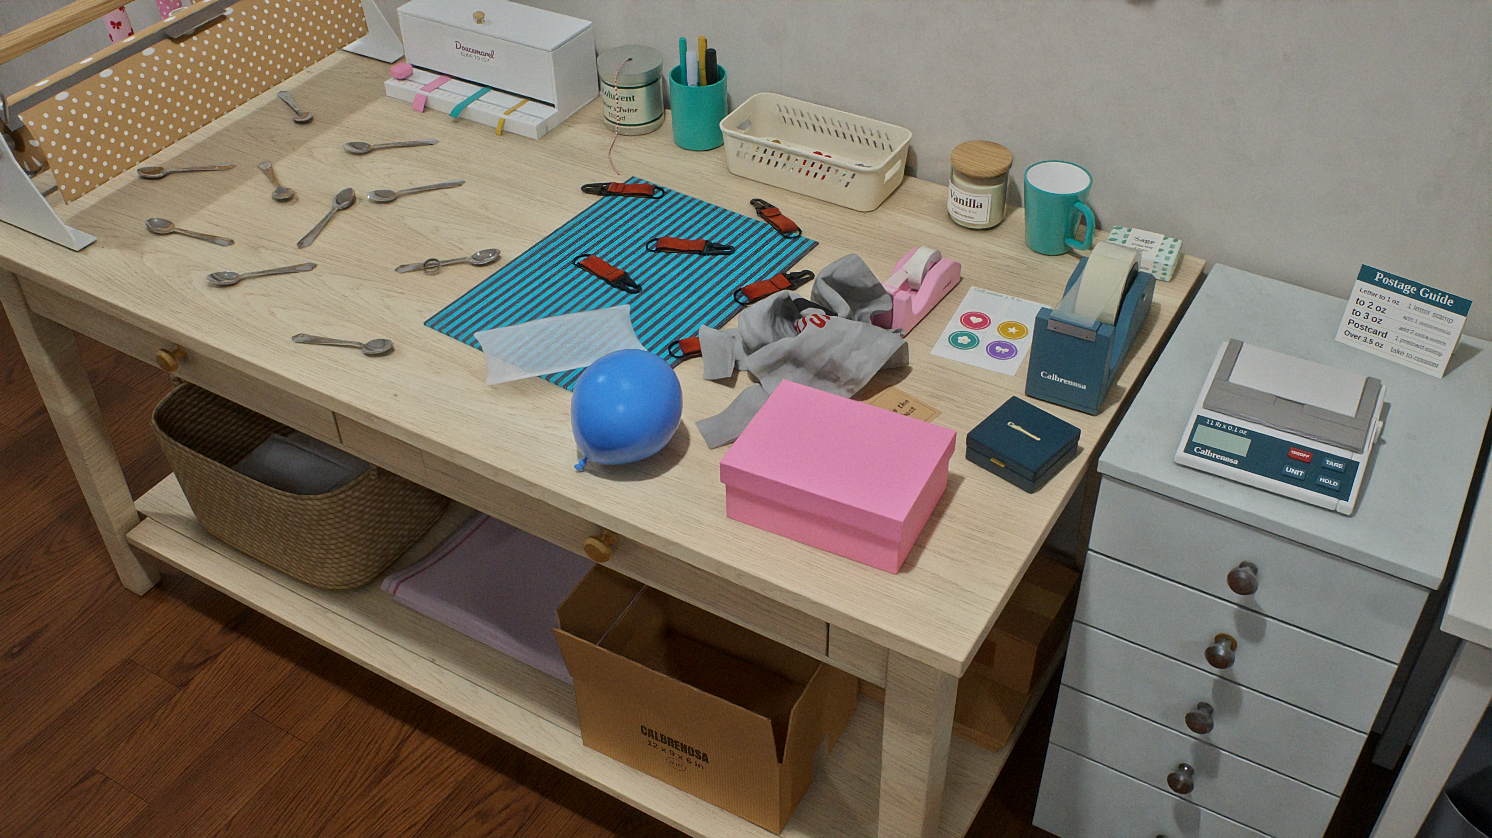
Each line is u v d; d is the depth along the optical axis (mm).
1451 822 1743
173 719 2215
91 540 2524
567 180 2019
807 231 1909
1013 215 1934
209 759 2156
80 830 2059
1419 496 1500
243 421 2398
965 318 1752
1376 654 1511
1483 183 1621
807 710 1774
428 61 2214
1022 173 1940
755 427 1477
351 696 2248
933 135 1979
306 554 2155
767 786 1815
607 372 1481
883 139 1994
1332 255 1771
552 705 2043
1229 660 1585
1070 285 1670
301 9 2165
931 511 1485
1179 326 1736
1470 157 1612
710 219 1927
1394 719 2046
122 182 2038
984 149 1878
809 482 1412
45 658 2313
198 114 2050
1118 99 1802
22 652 2323
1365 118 1650
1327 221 1749
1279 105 1696
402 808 2087
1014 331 1731
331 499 2065
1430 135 1622
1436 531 1459
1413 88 1601
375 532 2171
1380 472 1529
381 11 2410
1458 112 1590
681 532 1474
